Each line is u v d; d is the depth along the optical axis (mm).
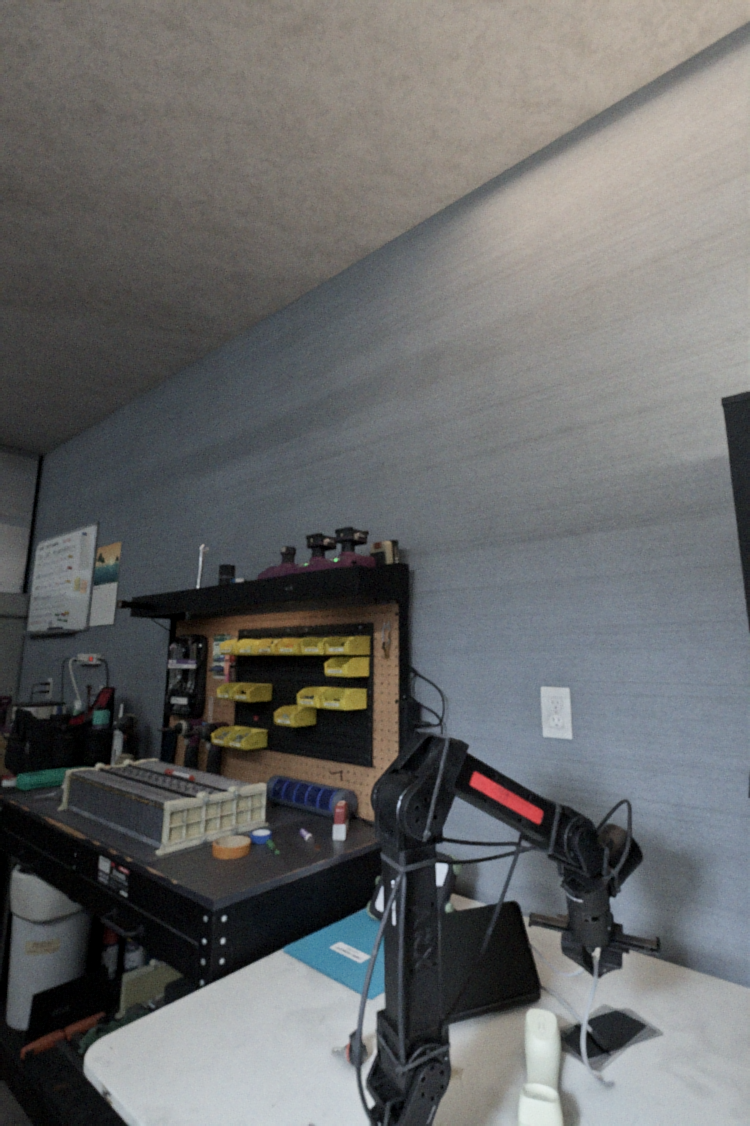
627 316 1326
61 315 2325
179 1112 709
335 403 1968
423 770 638
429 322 1734
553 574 1354
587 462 1338
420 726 1461
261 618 1982
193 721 2042
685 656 1144
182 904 1098
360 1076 515
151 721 2466
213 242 1914
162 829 1306
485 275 1618
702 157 1265
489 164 1607
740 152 1213
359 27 1259
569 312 1426
